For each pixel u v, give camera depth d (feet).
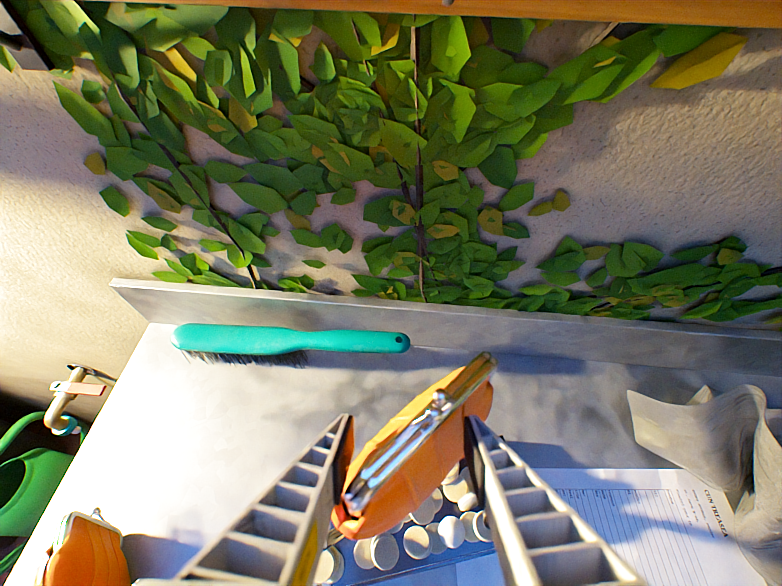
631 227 1.006
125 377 1.505
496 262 1.152
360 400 1.454
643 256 1.070
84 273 1.470
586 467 1.316
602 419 1.416
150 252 1.285
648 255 1.061
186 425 1.395
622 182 0.892
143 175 1.017
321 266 1.254
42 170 1.038
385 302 1.374
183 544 1.177
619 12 0.579
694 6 0.565
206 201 1.047
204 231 1.189
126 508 1.235
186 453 1.336
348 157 0.886
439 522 1.150
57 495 1.256
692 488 1.277
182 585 0.220
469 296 1.323
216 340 1.398
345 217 1.077
